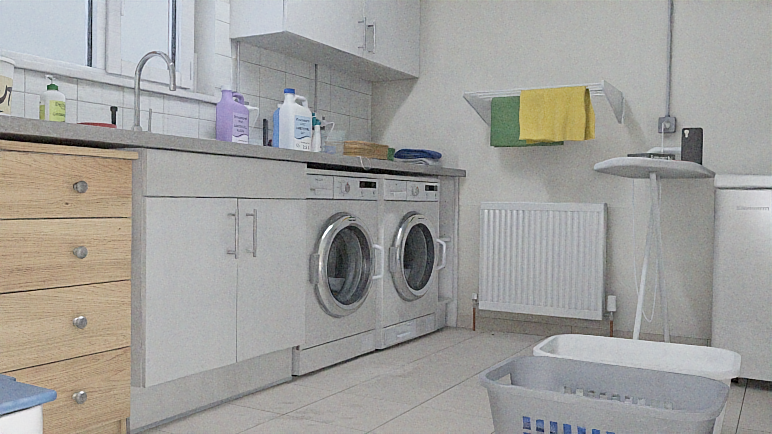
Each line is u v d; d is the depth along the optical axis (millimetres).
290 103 3075
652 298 3541
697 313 3438
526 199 3861
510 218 3807
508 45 3903
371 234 3271
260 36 3175
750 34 3310
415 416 2351
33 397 714
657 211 2724
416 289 3563
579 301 3623
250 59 3361
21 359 1767
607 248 3649
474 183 4012
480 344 3571
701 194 3423
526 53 3852
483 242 3881
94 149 1927
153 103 2853
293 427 2217
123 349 2042
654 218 2745
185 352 2226
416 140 4193
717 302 2814
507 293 3816
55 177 1839
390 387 2717
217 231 2339
